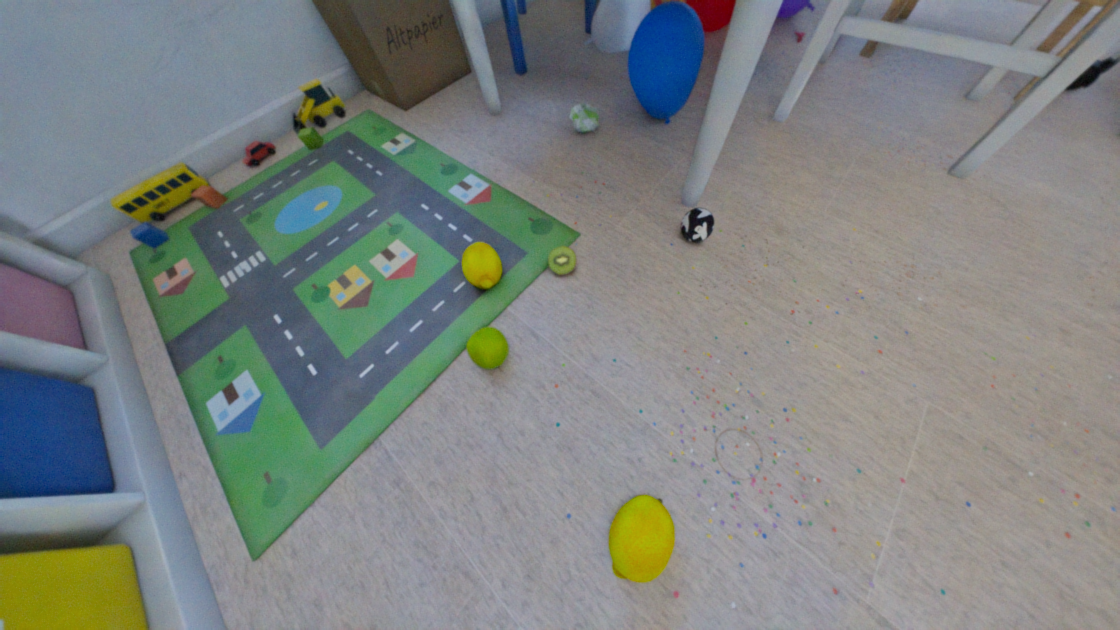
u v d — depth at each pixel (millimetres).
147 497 394
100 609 307
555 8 1177
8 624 256
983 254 509
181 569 363
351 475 422
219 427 466
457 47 892
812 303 490
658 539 305
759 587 334
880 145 658
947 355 435
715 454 399
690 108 776
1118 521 332
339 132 851
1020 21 889
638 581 304
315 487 414
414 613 347
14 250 533
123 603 323
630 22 845
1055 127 650
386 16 729
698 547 355
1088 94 699
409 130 832
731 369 450
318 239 647
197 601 351
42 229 650
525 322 515
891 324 463
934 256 514
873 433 396
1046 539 331
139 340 566
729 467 391
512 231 611
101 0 566
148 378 524
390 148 789
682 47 624
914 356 438
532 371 473
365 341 517
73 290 594
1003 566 324
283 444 446
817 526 355
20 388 396
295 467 429
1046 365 417
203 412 480
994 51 465
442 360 489
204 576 375
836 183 612
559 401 448
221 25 696
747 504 371
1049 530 335
